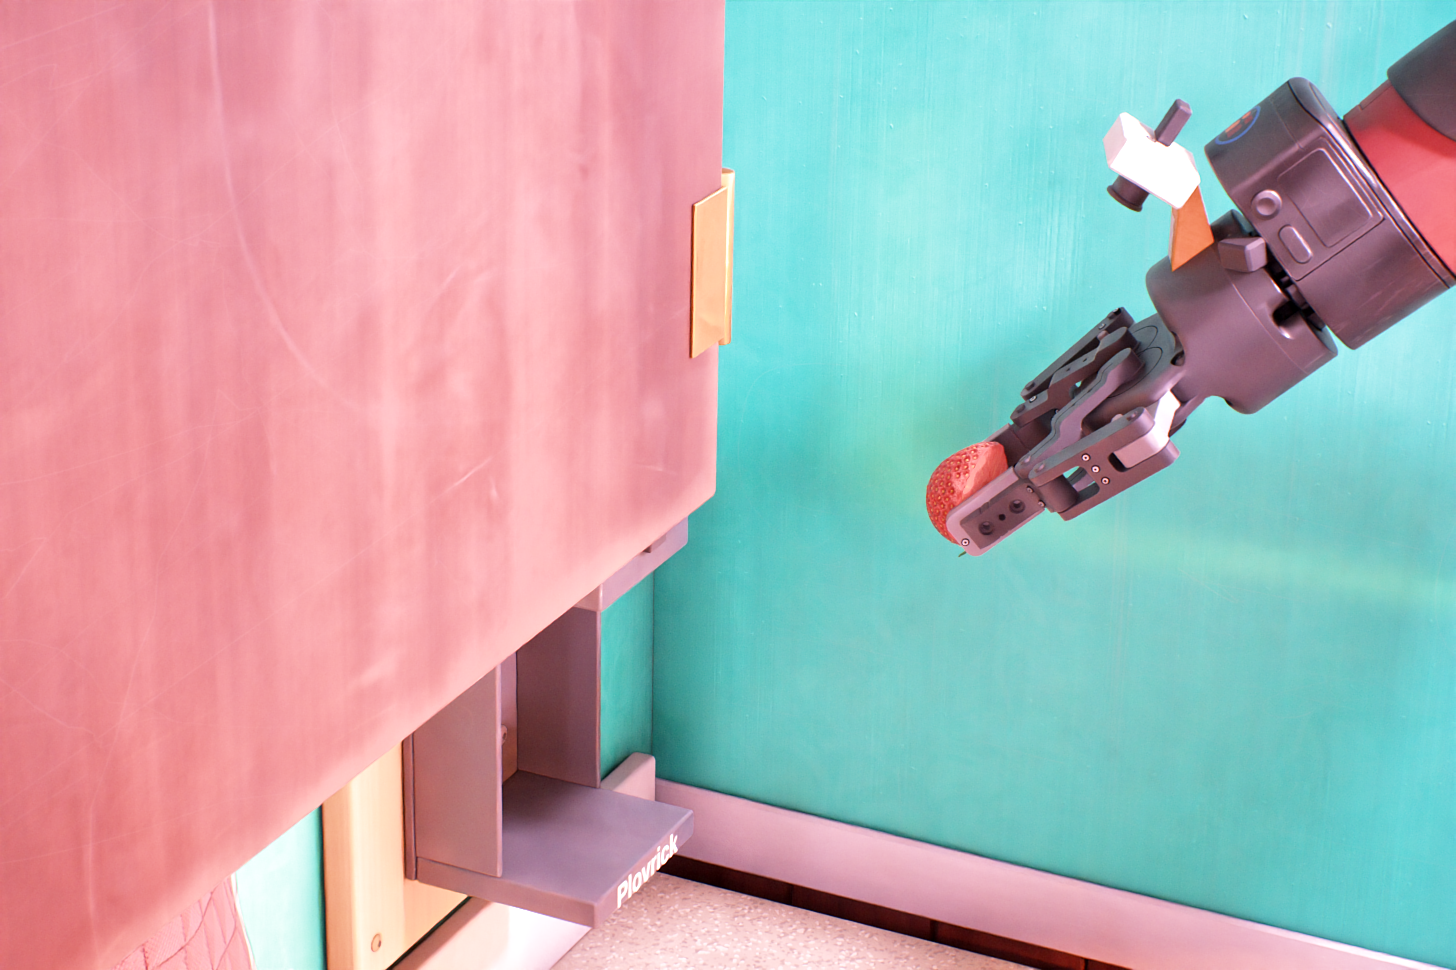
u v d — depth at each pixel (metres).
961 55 1.547
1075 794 1.660
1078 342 1.412
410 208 0.726
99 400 0.629
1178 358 1.318
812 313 1.631
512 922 1.607
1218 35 1.488
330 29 0.682
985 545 1.349
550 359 0.804
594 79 0.798
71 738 0.642
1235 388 1.317
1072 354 1.405
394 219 0.721
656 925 1.704
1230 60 1.489
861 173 1.592
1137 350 1.356
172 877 0.686
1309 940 1.624
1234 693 1.600
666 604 1.730
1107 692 1.631
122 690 0.655
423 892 1.504
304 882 1.441
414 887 1.495
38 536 0.619
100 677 0.647
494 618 0.802
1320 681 1.577
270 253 0.676
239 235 0.664
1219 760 1.617
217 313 0.662
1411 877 1.592
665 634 1.737
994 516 1.343
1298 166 1.285
